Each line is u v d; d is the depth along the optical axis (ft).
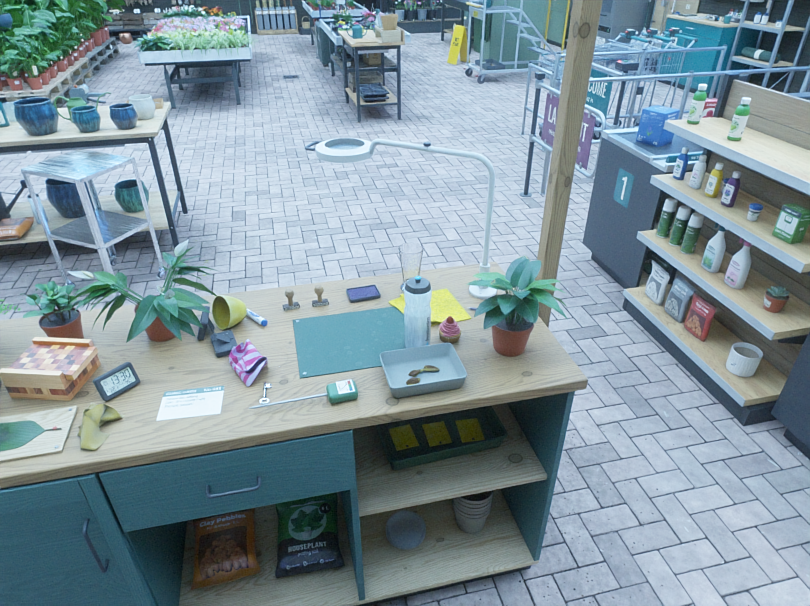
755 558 6.761
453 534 6.633
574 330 10.690
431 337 5.372
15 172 18.065
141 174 17.853
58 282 12.255
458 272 6.412
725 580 6.534
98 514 4.371
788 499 7.473
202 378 4.883
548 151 15.673
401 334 5.398
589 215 12.587
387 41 21.349
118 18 40.051
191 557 6.398
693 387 9.332
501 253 13.307
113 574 4.789
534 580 6.543
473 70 31.595
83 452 4.185
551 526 7.140
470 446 5.785
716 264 8.945
